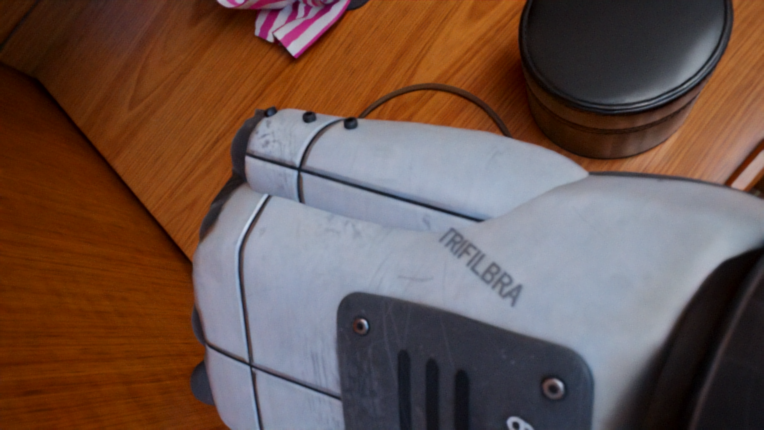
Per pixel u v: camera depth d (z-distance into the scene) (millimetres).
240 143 103
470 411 74
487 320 72
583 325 65
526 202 76
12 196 340
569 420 64
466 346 73
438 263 79
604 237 68
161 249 438
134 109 513
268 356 98
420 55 418
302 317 90
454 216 80
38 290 279
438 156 83
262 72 469
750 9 343
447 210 80
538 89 302
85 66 551
